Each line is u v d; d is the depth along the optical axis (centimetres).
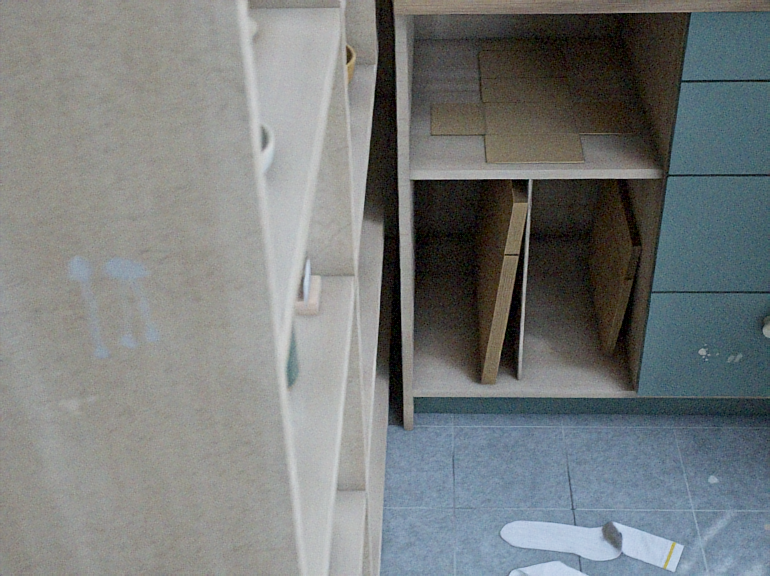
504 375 222.2
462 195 255.9
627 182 225.3
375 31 170.1
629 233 213.1
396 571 197.8
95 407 68.9
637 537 202.2
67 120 57.2
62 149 58.2
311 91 95.5
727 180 186.9
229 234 61.0
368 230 199.3
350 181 121.4
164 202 59.9
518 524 205.3
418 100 211.7
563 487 212.6
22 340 66.0
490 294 217.3
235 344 65.6
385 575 197.2
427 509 209.1
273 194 82.5
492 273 217.1
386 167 216.5
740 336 206.3
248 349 65.7
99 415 69.3
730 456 217.9
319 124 91.0
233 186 59.2
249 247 61.4
